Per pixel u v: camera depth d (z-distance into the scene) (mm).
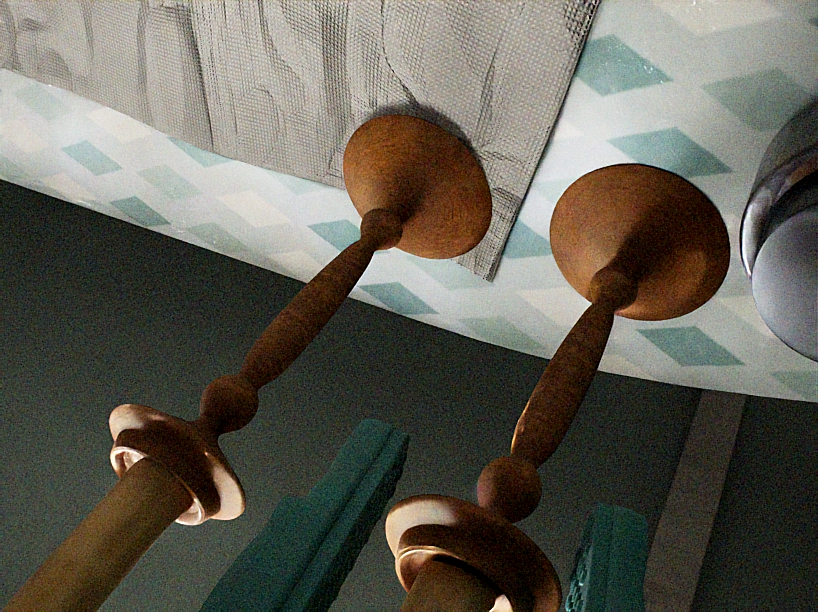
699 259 245
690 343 274
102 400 466
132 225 607
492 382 487
